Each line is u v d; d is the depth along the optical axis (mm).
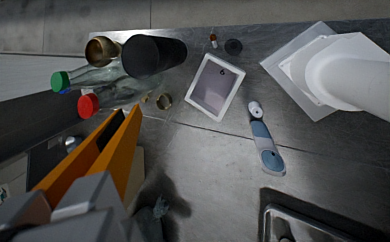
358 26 305
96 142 81
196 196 410
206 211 397
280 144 344
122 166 67
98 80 555
